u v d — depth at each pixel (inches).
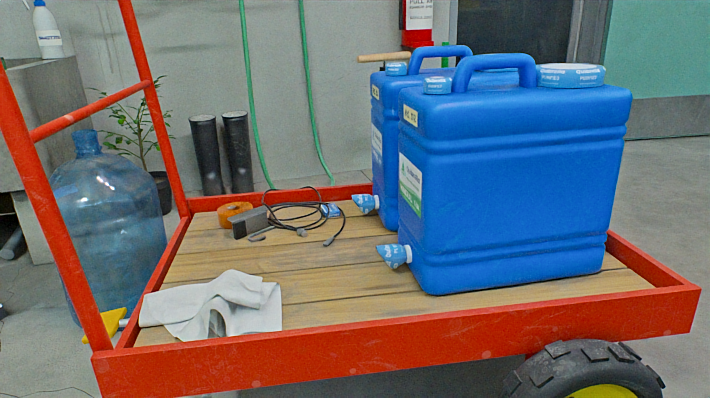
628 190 75.41
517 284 32.02
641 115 100.11
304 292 32.15
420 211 29.66
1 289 54.44
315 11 78.75
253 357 25.89
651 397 26.61
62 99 62.11
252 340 25.48
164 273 36.48
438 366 39.79
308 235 40.50
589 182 29.73
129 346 28.33
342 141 88.05
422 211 29.35
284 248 38.40
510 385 27.23
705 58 96.89
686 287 28.50
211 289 30.24
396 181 38.33
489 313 26.92
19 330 46.90
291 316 29.63
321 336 25.97
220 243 39.73
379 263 35.47
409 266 33.82
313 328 26.21
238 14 75.74
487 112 26.67
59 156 58.23
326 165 85.31
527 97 27.13
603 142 28.90
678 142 99.82
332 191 47.61
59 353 43.35
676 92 99.01
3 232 69.71
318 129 85.99
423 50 37.92
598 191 30.07
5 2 67.05
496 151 27.81
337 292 31.99
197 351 25.27
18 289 54.29
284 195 47.10
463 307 29.80
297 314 29.80
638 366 26.21
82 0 69.41
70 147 62.65
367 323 26.44
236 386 26.46
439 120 26.40
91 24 70.76
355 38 82.07
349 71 83.82
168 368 25.42
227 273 31.80
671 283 29.87
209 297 29.06
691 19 93.66
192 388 26.11
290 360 26.29
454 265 30.19
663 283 30.54
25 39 69.20
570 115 27.71
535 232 30.33
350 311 29.88
